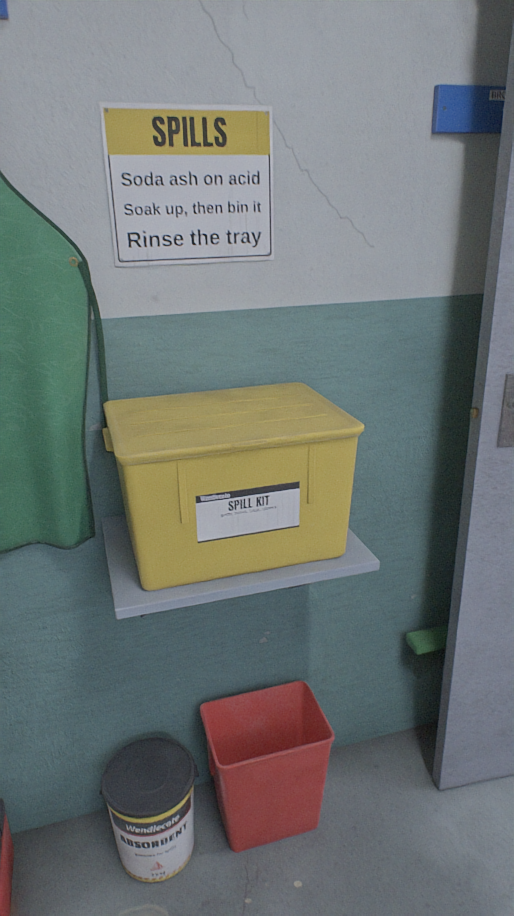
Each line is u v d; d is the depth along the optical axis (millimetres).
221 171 1125
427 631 1610
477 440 1246
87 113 1038
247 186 1146
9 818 1491
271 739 1571
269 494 1024
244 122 1108
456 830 1494
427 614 1655
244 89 1093
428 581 1616
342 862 1427
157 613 1413
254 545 1056
